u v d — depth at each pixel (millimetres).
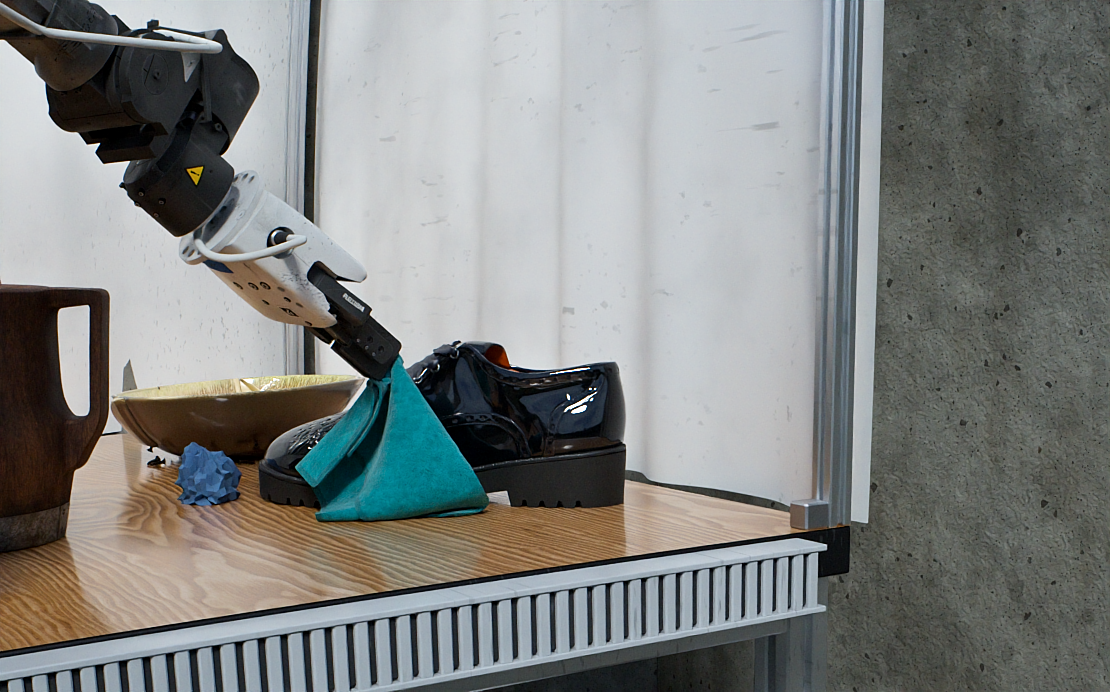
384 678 767
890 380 1763
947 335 1687
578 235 1245
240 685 713
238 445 1277
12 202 1420
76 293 884
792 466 1082
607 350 1254
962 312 1666
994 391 1650
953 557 1731
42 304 876
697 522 1019
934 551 1752
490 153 1333
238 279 920
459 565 862
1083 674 1616
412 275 1468
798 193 1039
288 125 1589
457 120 1377
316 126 1625
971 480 1694
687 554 924
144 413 1243
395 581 816
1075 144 1516
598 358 1259
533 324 1332
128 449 1404
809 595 966
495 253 1342
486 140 1341
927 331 1709
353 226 1571
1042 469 1617
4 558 861
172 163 838
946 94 1632
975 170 1620
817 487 1011
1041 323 1587
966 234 1644
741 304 1113
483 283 1366
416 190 1443
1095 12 1467
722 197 1109
